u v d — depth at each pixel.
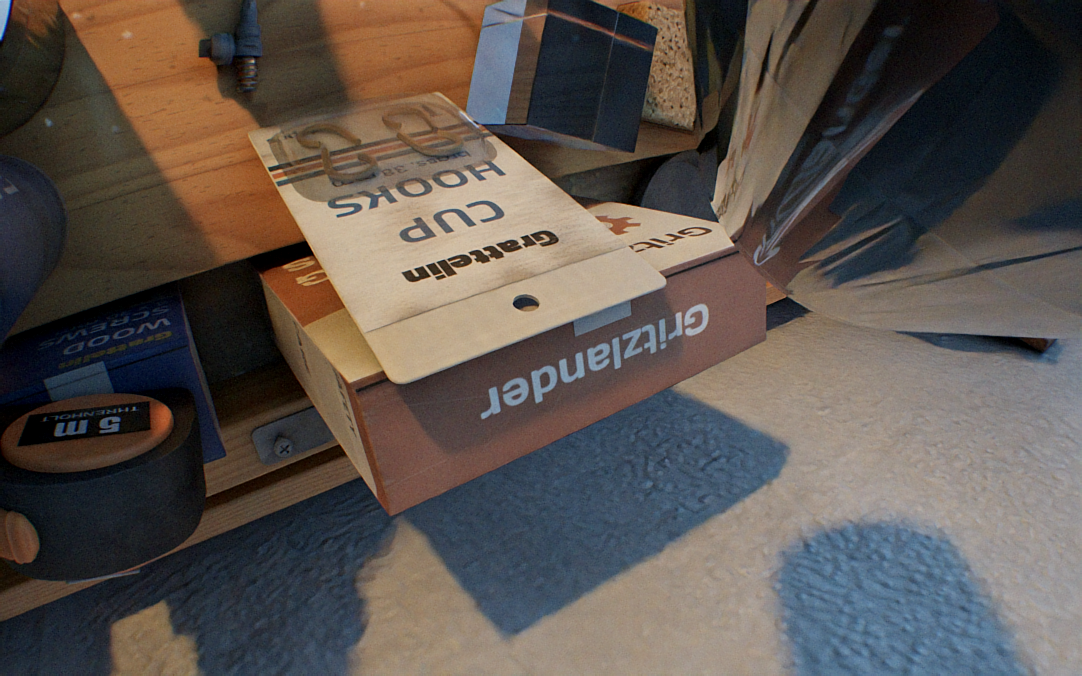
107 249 0.232
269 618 0.283
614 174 0.417
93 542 0.149
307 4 0.245
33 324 0.222
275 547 0.330
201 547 0.336
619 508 0.339
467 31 0.288
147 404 0.185
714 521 0.317
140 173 0.231
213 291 0.303
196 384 0.216
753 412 0.404
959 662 0.215
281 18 0.241
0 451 0.150
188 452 0.175
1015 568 0.252
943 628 0.231
